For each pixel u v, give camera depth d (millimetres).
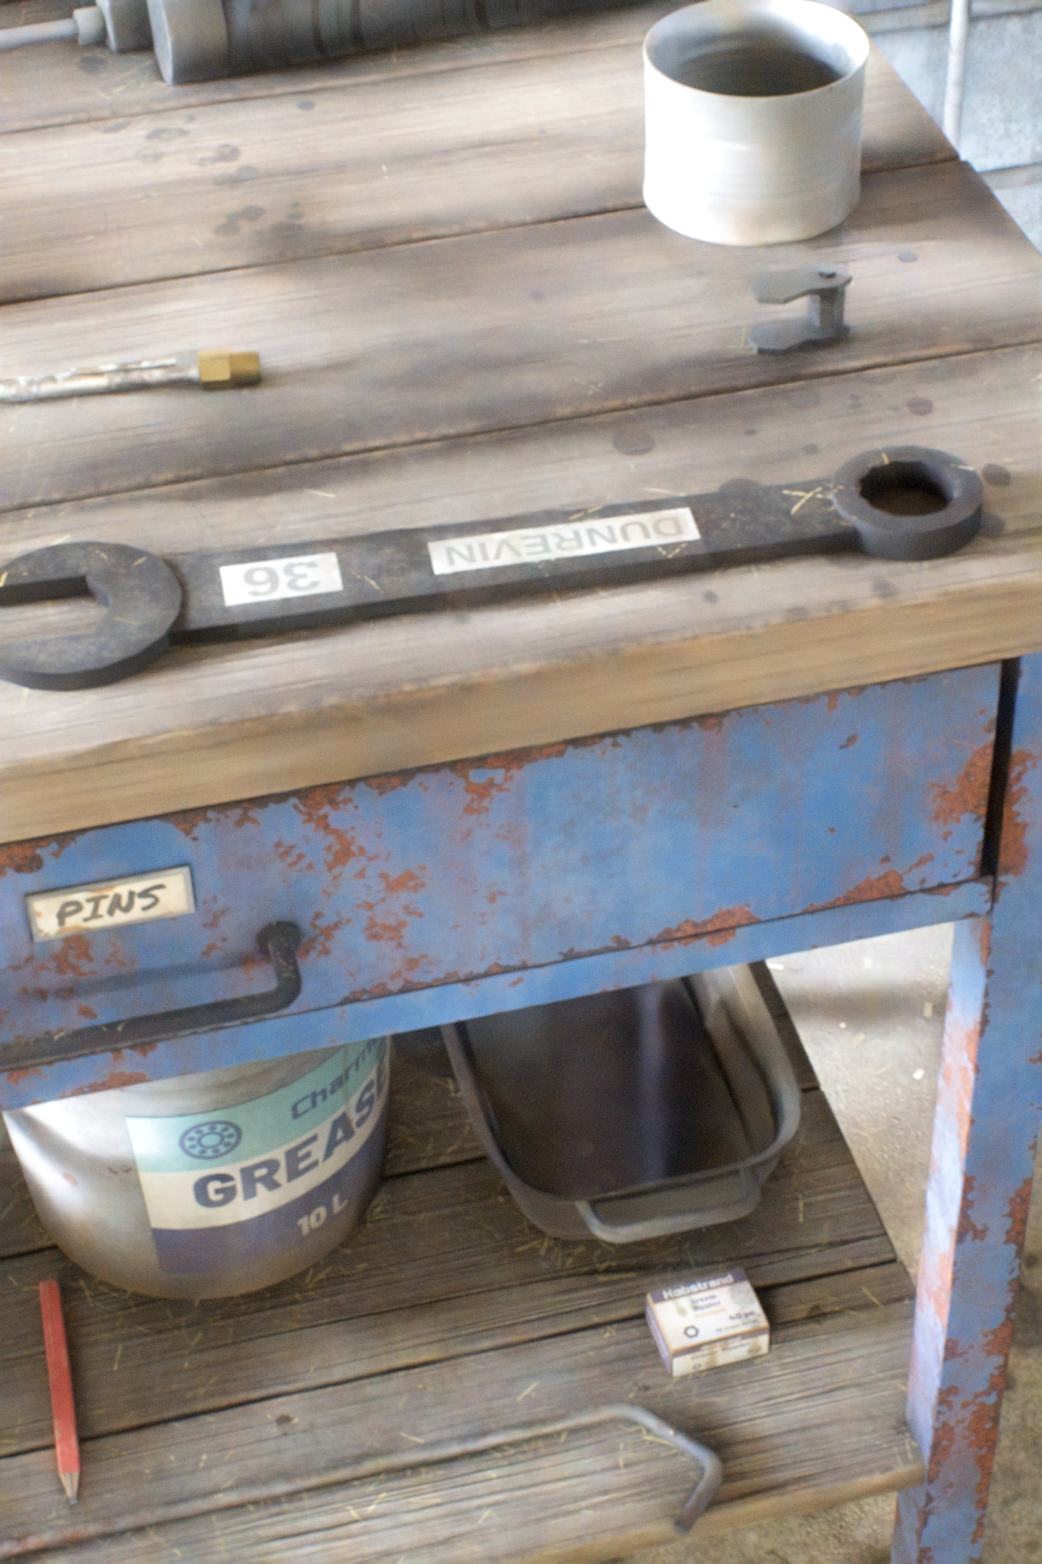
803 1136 1716
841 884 1203
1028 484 1112
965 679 1142
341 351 1204
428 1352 1600
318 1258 1647
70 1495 1527
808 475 1122
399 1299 1629
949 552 1076
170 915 1116
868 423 1149
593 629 1049
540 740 1057
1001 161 2413
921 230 1267
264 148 1345
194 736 1014
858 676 1076
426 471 1132
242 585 1061
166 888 1106
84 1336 1616
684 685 1056
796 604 1057
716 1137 1710
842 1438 1546
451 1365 1592
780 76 1305
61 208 1306
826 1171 1694
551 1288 1632
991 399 1159
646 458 1134
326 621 1052
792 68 1300
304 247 1272
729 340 1201
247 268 1265
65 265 1266
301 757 1033
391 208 1297
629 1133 1715
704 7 1283
